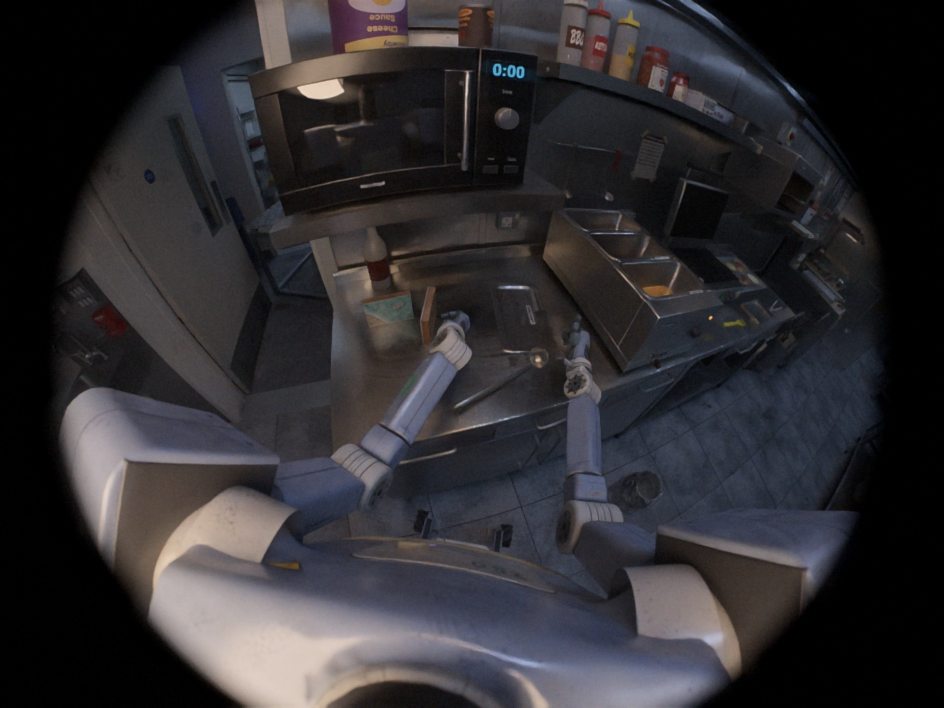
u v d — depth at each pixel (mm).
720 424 1653
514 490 1434
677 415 1715
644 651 68
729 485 1353
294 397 1716
